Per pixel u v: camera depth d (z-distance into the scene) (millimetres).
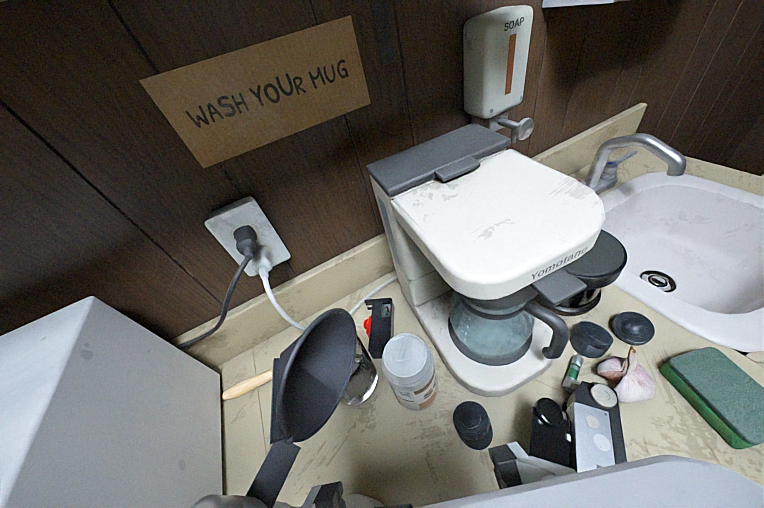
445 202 290
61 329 291
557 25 467
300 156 393
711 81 813
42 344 280
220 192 371
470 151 331
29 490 197
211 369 474
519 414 372
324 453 386
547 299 232
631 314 410
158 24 264
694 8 601
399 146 457
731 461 303
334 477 364
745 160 1259
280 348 520
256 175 380
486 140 342
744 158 1259
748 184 570
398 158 356
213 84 306
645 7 535
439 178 312
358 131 411
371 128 418
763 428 294
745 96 984
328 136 395
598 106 637
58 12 235
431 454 361
